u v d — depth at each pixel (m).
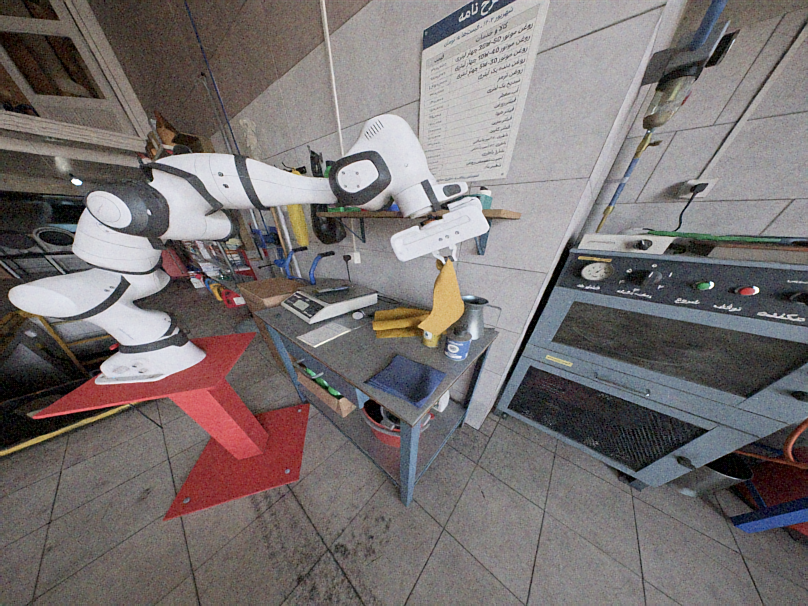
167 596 0.611
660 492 0.885
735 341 0.795
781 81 0.609
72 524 0.748
